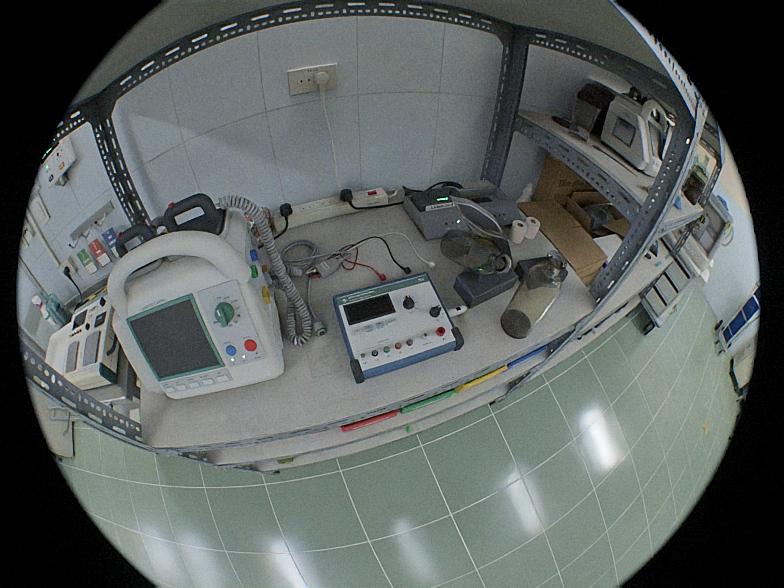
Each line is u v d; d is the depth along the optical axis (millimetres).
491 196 807
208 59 338
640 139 438
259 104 516
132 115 320
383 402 453
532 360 814
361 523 918
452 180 943
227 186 662
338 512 947
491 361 500
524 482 1006
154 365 339
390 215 758
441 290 601
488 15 367
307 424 423
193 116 447
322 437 672
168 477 881
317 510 944
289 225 716
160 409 396
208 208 328
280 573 673
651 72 154
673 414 1017
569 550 666
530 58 557
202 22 183
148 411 385
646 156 458
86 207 391
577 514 814
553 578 557
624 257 465
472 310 570
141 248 244
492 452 1126
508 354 508
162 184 540
